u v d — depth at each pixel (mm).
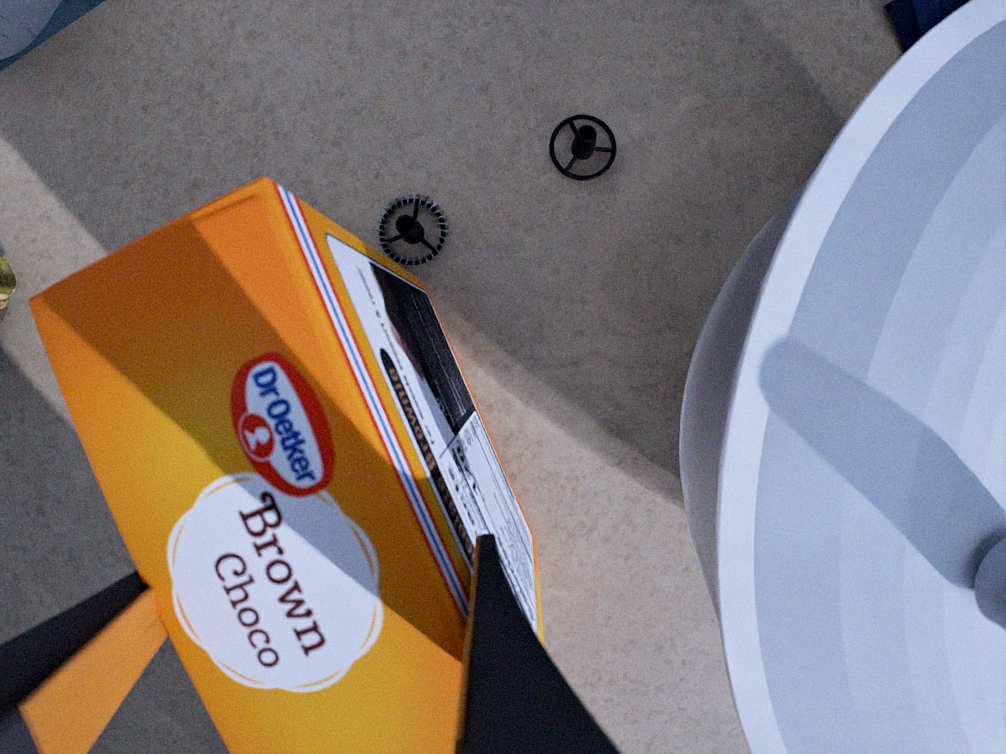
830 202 112
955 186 105
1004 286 101
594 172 276
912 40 264
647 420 281
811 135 273
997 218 102
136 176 282
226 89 279
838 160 111
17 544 293
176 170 282
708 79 273
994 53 107
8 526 293
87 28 280
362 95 278
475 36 275
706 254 277
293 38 277
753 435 114
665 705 287
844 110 272
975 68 107
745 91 273
